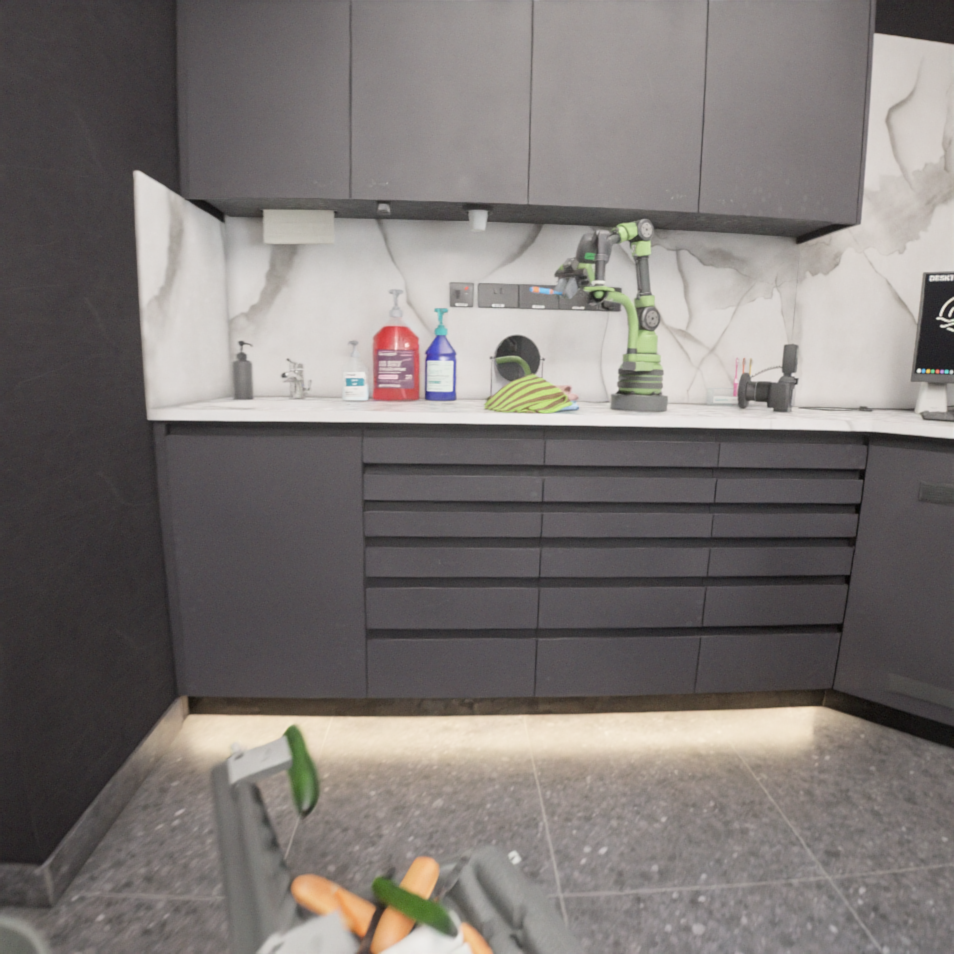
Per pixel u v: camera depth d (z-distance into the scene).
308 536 1.657
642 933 1.113
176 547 1.644
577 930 1.121
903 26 2.028
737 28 1.684
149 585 1.569
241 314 2.099
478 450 1.637
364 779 1.549
